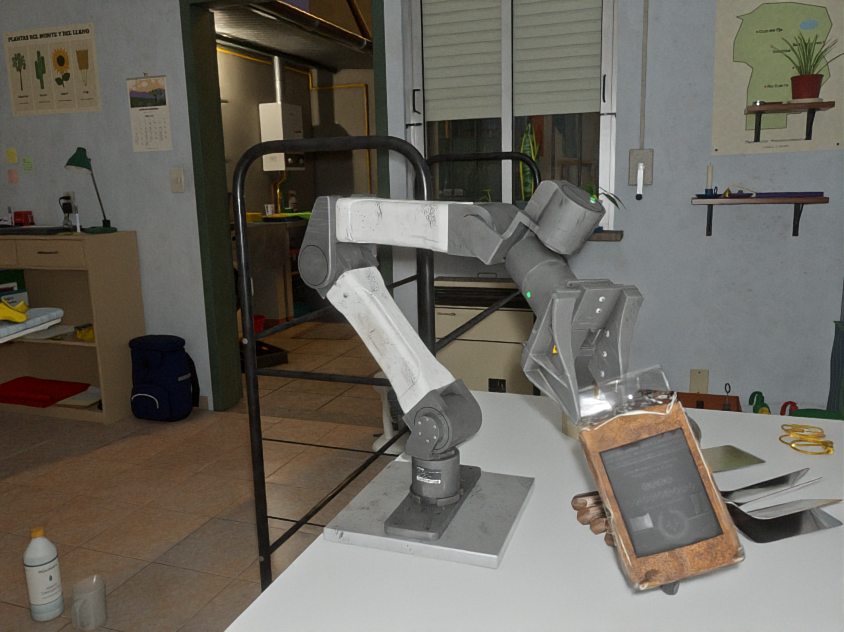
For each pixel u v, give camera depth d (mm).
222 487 2739
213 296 3540
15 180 3855
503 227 760
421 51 3025
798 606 696
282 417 3541
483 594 729
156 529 2416
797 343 2665
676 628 667
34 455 3117
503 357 2903
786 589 725
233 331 3732
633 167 2719
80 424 3511
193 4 3297
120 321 3548
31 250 3444
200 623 1891
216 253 3549
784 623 671
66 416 3604
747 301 2698
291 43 5404
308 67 6855
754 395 2706
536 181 2577
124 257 3556
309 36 5085
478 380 2960
